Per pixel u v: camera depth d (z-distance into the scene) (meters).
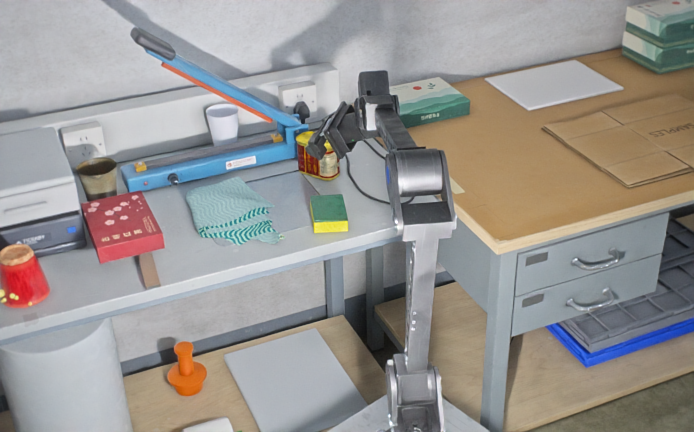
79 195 2.087
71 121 2.119
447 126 2.350
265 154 2.168
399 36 2.463
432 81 2.491
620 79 2.580
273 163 2.199
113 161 2.012
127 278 1.809
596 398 2.397
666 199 2.032
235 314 2.668
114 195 2.012
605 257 2.090
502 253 1.946
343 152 1.850
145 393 2.444
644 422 2.572
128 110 2.163
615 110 2.384
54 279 1.811
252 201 2.030
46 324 1.718
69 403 2.054
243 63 2.315
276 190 2.089
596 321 2.512
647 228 2.103
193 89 2.252
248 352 2.578
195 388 2.427
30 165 1.861
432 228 1.303
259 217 1.967
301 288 2.723
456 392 2.425
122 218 1.879
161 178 2.086
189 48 2.239
